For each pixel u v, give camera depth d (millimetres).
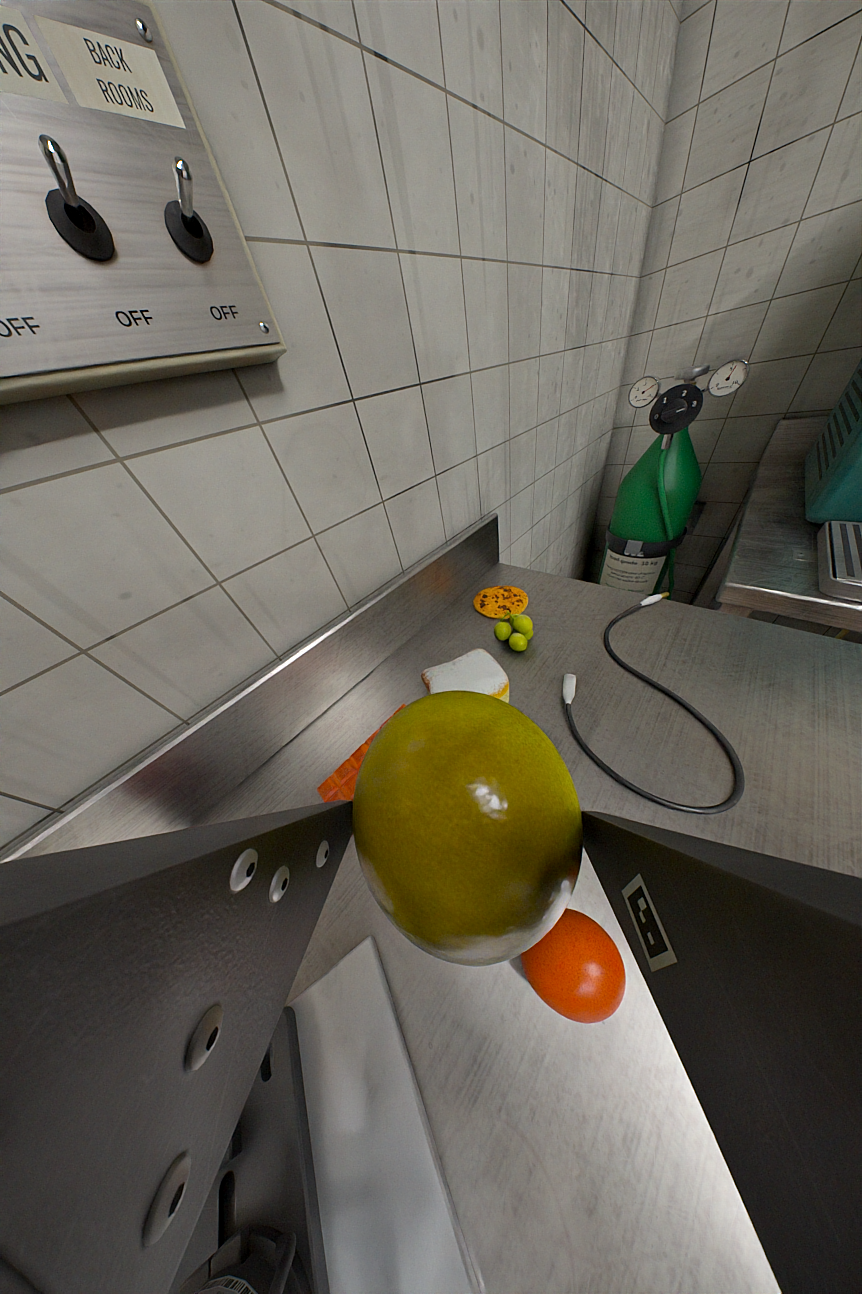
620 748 254
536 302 405
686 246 552
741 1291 96
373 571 361
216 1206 124
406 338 288
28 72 106
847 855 174
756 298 532
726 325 575
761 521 471
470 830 66
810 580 351
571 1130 129
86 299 136
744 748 232
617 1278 103
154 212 140
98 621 200
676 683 289
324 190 205
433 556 415
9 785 195
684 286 582
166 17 137
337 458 280
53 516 170
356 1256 114
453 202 273
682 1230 107
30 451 157
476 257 312
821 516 404
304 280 215
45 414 156
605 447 813
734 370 450
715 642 315
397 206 241
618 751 253
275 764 319
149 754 241
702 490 750
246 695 279
